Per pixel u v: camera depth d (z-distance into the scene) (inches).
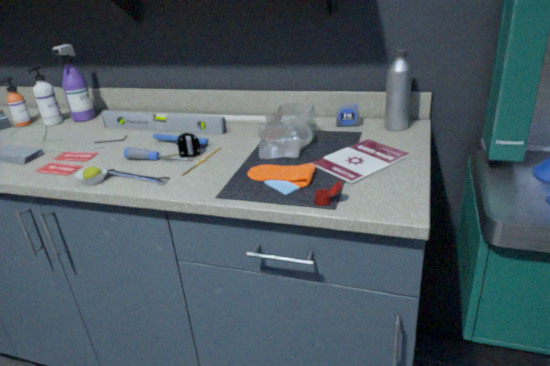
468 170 51.52
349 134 49.91
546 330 41.43
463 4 46.11
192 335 50.26
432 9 47.23
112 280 50.02
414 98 51.48
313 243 38.56
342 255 38.17
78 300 53.98
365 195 37.99
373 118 53.98
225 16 54.68
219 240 41.97
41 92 59.69
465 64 48.76
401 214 34.98
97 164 48.69
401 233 34.14
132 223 44.61
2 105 72.95
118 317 53.04
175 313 49.28
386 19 49.10
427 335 68.30
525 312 41.23
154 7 57.10
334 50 52.43
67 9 61.30
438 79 50.36
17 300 58.46
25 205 48.55
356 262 38.05
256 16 53.46
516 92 42.38
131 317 52.22
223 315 46.89
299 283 41.31
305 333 44.21
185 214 41.76
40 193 45.31
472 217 45.26
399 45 49.95
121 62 62.60
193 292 46.68
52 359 63.02
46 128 60.97
